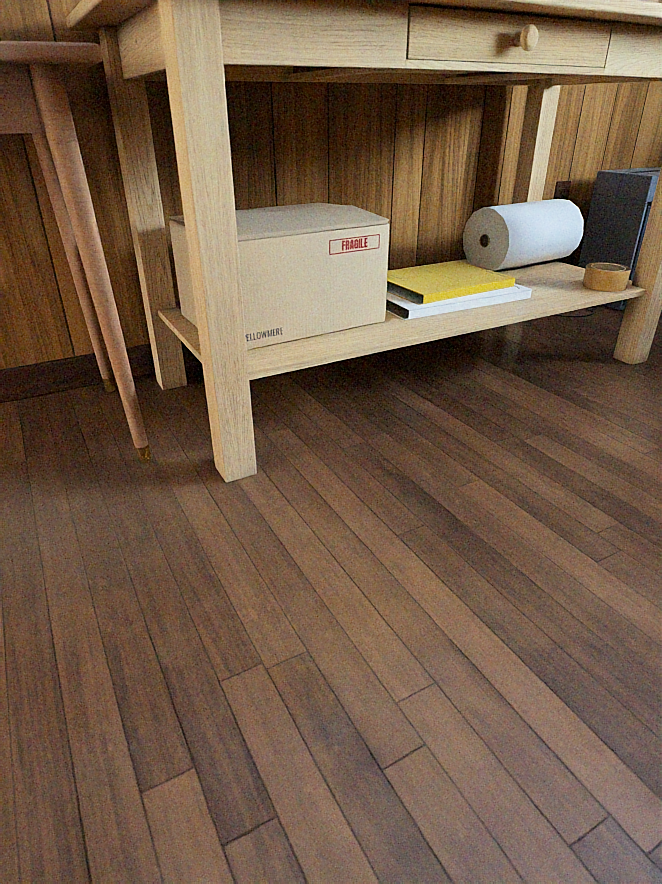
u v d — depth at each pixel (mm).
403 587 816
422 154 1593
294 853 523
